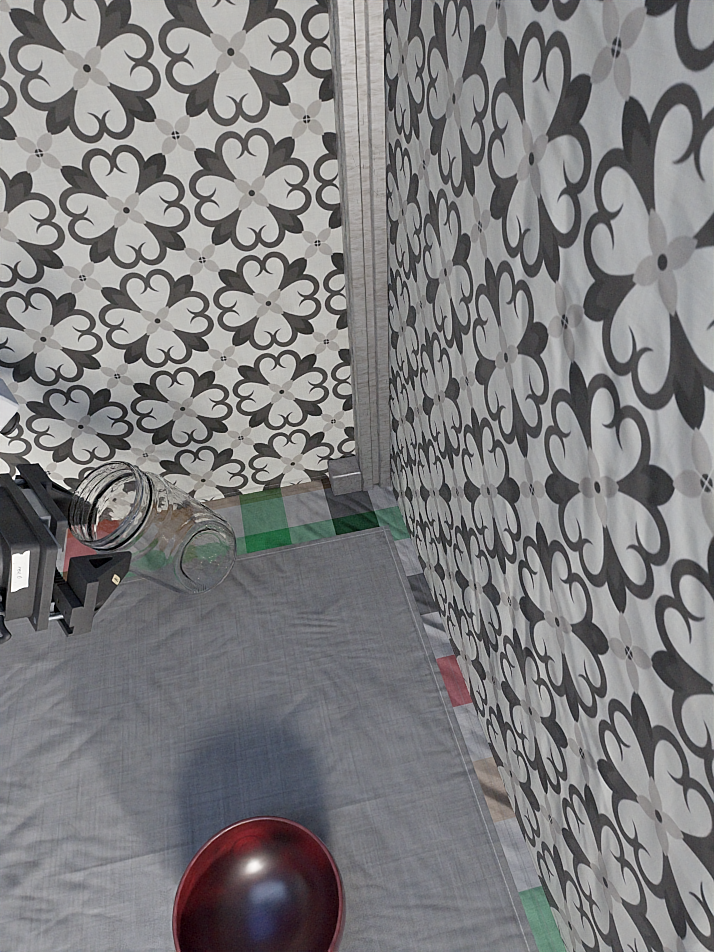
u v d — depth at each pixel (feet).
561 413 1.165
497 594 1.725
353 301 2.298
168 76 1.827
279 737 2.150
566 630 1.322
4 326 2.208
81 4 1.673
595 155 0.908
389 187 2.022
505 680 1.796
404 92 1.694
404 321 2.157
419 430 2.236
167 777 2.070
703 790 0.935
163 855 1.905
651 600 0.985
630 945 1.284
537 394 1.250
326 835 1.927
